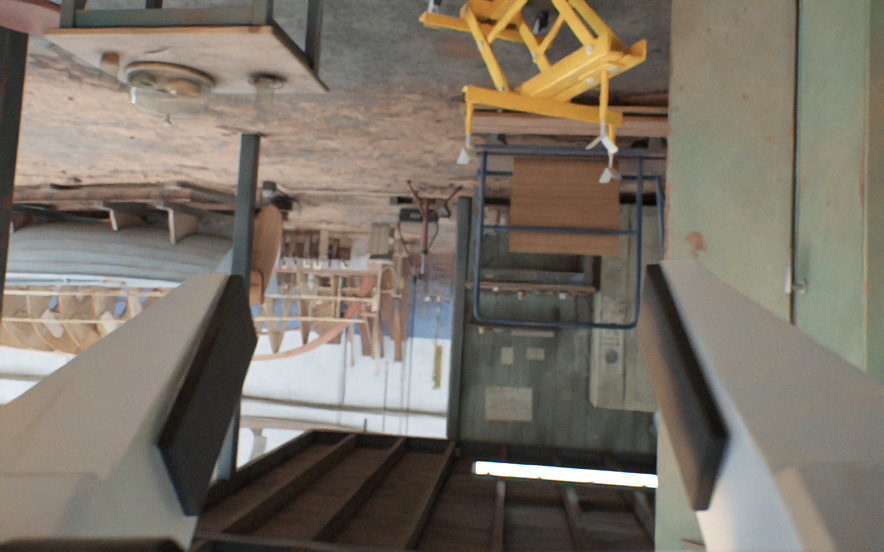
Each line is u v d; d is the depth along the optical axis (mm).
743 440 72
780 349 83
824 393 75
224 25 1802
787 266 1425
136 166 6051
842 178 1278
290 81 2096
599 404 5766
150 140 5042
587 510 4718
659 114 3491
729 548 77
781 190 1515
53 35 1836
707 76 1650
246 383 12849
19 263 7093
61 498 63
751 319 88
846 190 1260
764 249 1528
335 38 2971
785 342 84
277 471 5355
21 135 5106
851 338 1216
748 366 80
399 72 3346
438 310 12600
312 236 11021
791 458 68
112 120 4535
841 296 1260
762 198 1540
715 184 1614
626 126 3568
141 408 78
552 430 6354
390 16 2722
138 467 75
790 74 1523
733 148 1593
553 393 6378
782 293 1495
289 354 10042
